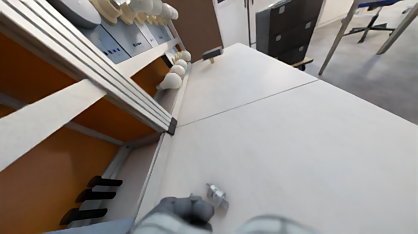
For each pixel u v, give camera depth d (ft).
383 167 0.497
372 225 0.404
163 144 1.089
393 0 3.446
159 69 2.850
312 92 0.968
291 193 0.558
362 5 4.066
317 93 0.940
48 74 0.633
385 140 0.560
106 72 0.747
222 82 1.801
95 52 0.705
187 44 4.261
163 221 0.181
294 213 0.505
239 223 0.551
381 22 5.042
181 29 3.870
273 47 3.700
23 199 0.658
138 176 1.031
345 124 0.688
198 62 3.501
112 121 1.024
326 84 0.972
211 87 1.822
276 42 3.585
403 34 3.964
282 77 1.290
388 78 3.008
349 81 3.436
